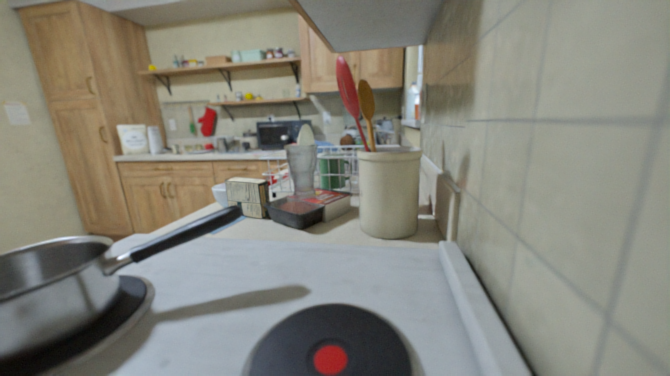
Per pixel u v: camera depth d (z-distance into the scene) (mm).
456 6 445
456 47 442
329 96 2412
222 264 414
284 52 2391
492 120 287
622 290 127
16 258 310
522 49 224
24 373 229
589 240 148
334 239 491
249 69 2476
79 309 268
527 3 216
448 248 375
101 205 2478
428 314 291
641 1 119
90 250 344
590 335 146
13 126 2144
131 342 269
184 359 246
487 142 301
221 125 2678
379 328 264
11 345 235
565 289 167
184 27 2508
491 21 292
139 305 315
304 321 277
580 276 154
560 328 172
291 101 2379
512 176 240
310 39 2018
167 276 386
